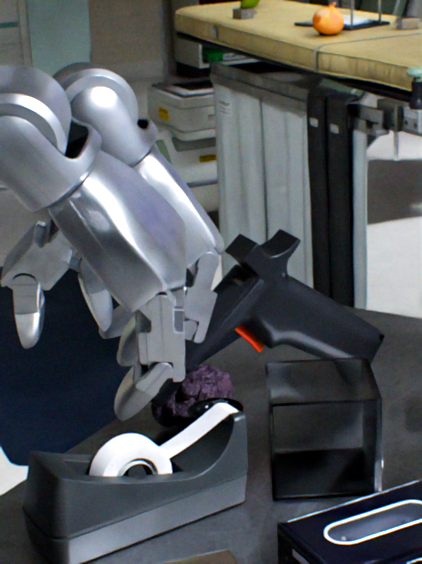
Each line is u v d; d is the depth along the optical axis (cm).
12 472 280.2
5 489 272.6
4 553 82.5
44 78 66.0
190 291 80.7
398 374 108.2
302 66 314.4
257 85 322.7
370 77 290.0
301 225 316.1
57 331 361.6
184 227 73.0
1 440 295.5
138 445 83.1
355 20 339.6
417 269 405.4
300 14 369.6
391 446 95.1
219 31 362.9
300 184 312.3
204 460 85.9
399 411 101.0
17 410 309.6
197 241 79.6
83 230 66.6
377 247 430.2
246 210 344.2
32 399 315.6
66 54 727.0
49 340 354.9
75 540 79.7
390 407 101.8
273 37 329.9
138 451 83.2
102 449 83.7
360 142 279.7
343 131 281.1
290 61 321.1
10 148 63.8
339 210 289.3
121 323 86.1
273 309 98.7
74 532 79.5
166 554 81.5
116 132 77.3
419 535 76.5
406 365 110.1
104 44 783.8
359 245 287.9
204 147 427.8
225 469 85.7
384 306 373.4
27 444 290.9
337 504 86.9
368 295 383.4
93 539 80.6
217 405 87.9
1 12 583.1
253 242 96.9
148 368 71.3
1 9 582.8
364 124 276.1
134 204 68.0
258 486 89.9
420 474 90.6
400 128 269.7
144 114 680.7
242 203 346.8
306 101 299.9
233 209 350.7
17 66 66.1
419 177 521.3
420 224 454.8
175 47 799.1
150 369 71.1
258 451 95.2
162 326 69.2
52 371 332.8
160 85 437.3
